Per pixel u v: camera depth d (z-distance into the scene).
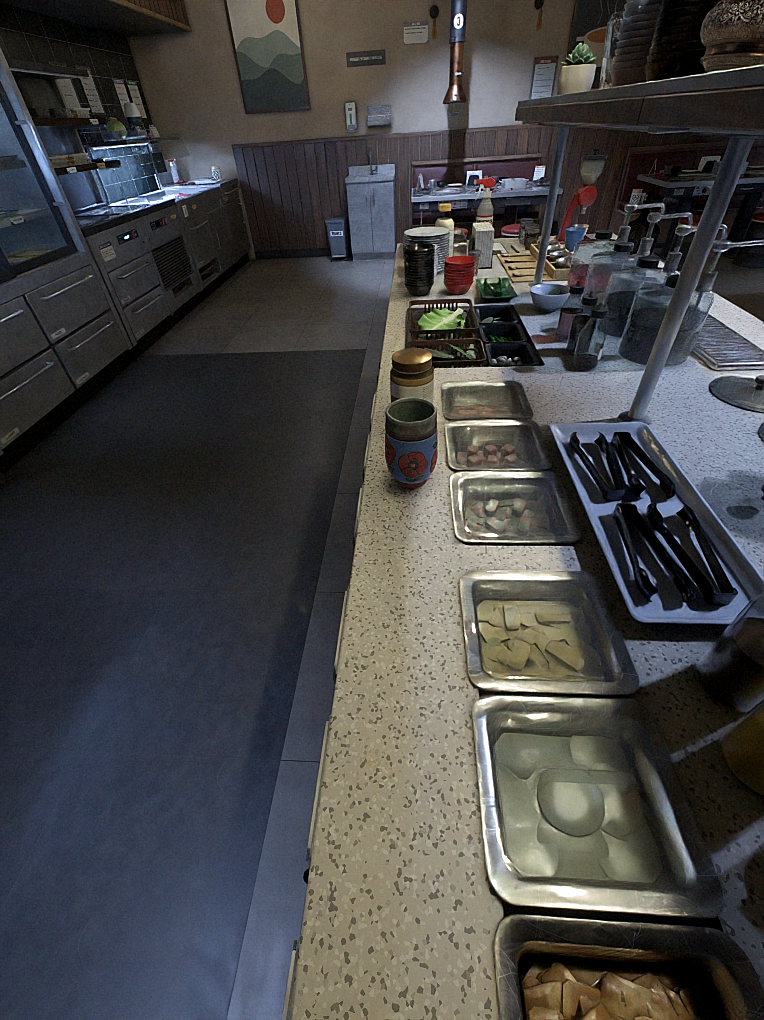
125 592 1.737
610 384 0.929
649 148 4.943
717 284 4.170
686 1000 0.307
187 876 1.063
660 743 0.403
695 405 0.848
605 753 0.433
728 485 0.669
